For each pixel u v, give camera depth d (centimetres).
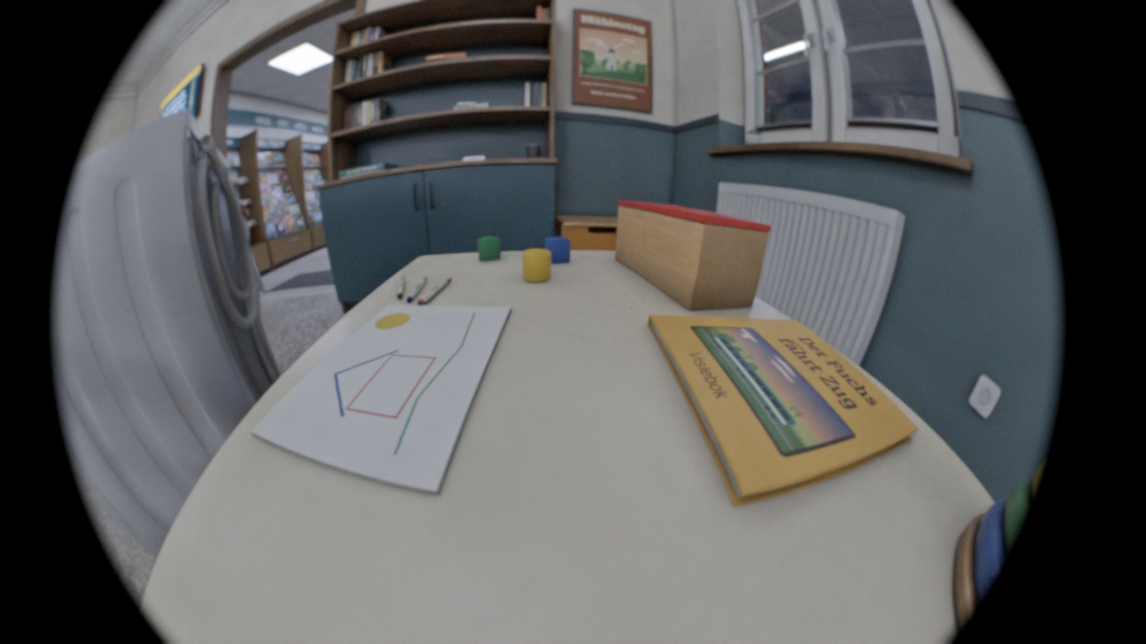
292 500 8.8
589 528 10.1
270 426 12.1
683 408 16.7
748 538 8.6
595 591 7.6
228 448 9.7
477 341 23.2
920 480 6.9
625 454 13.7
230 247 46.5
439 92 132.3
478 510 10.6
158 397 16.9
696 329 24.0
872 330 51.7
